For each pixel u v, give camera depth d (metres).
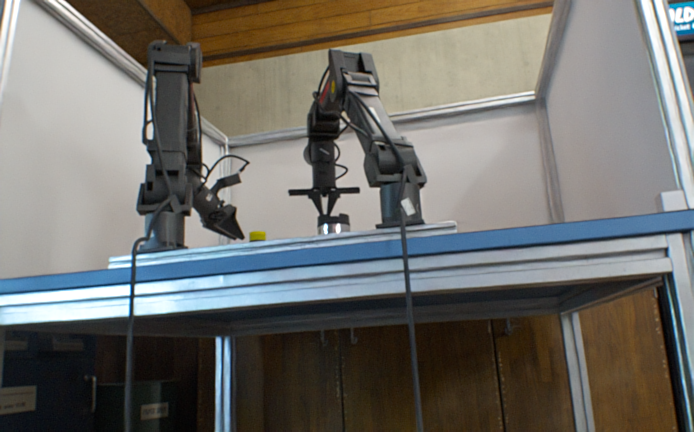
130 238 1.379
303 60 2.797
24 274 1.025
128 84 1.443
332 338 1.864
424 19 2.722
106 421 1.864
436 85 2.623
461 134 1.803
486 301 1.600
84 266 1.199
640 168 0.910
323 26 2.823
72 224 1.176
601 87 1.088
